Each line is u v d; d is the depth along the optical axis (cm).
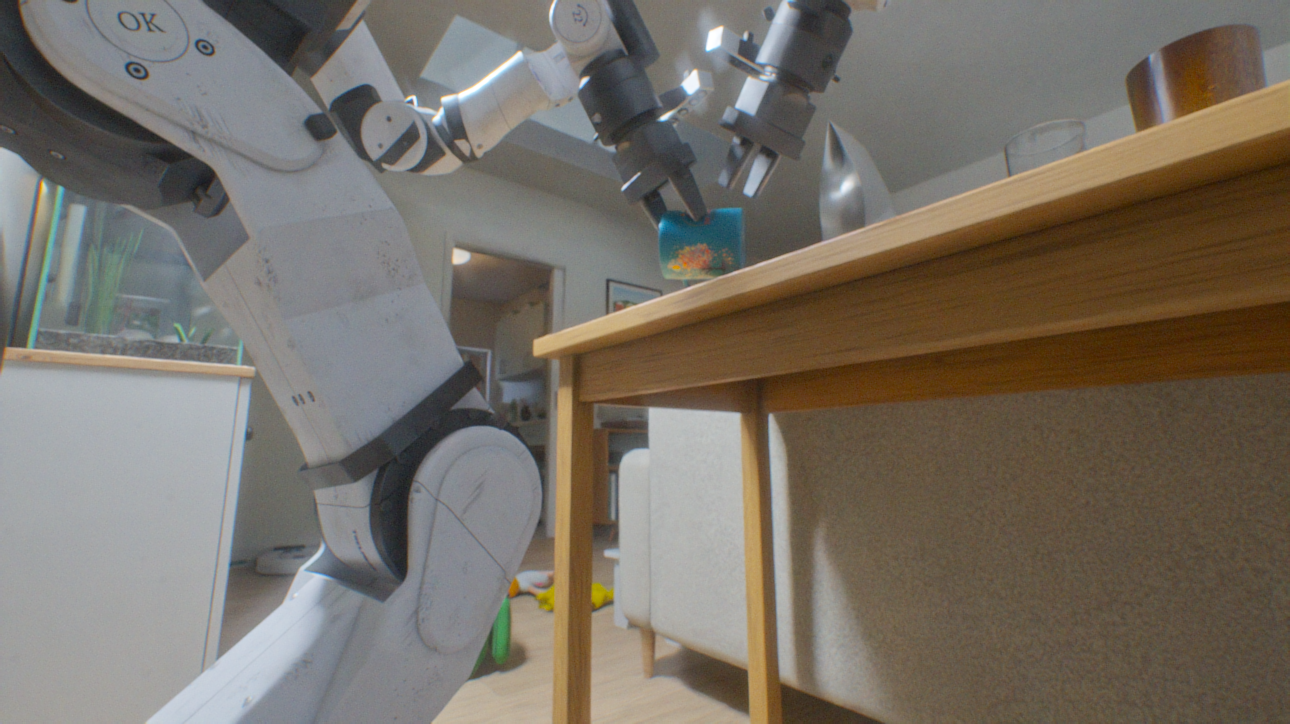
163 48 31.9
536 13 271.1
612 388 79.8
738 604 121.6
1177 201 34.5
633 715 129.4
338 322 40.2
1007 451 84.5
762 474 109.4
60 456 95.3
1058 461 79.4
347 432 39.7
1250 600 64.3
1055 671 77.1
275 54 45.2
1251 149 30.0
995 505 84.9
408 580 38.2
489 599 40.9
